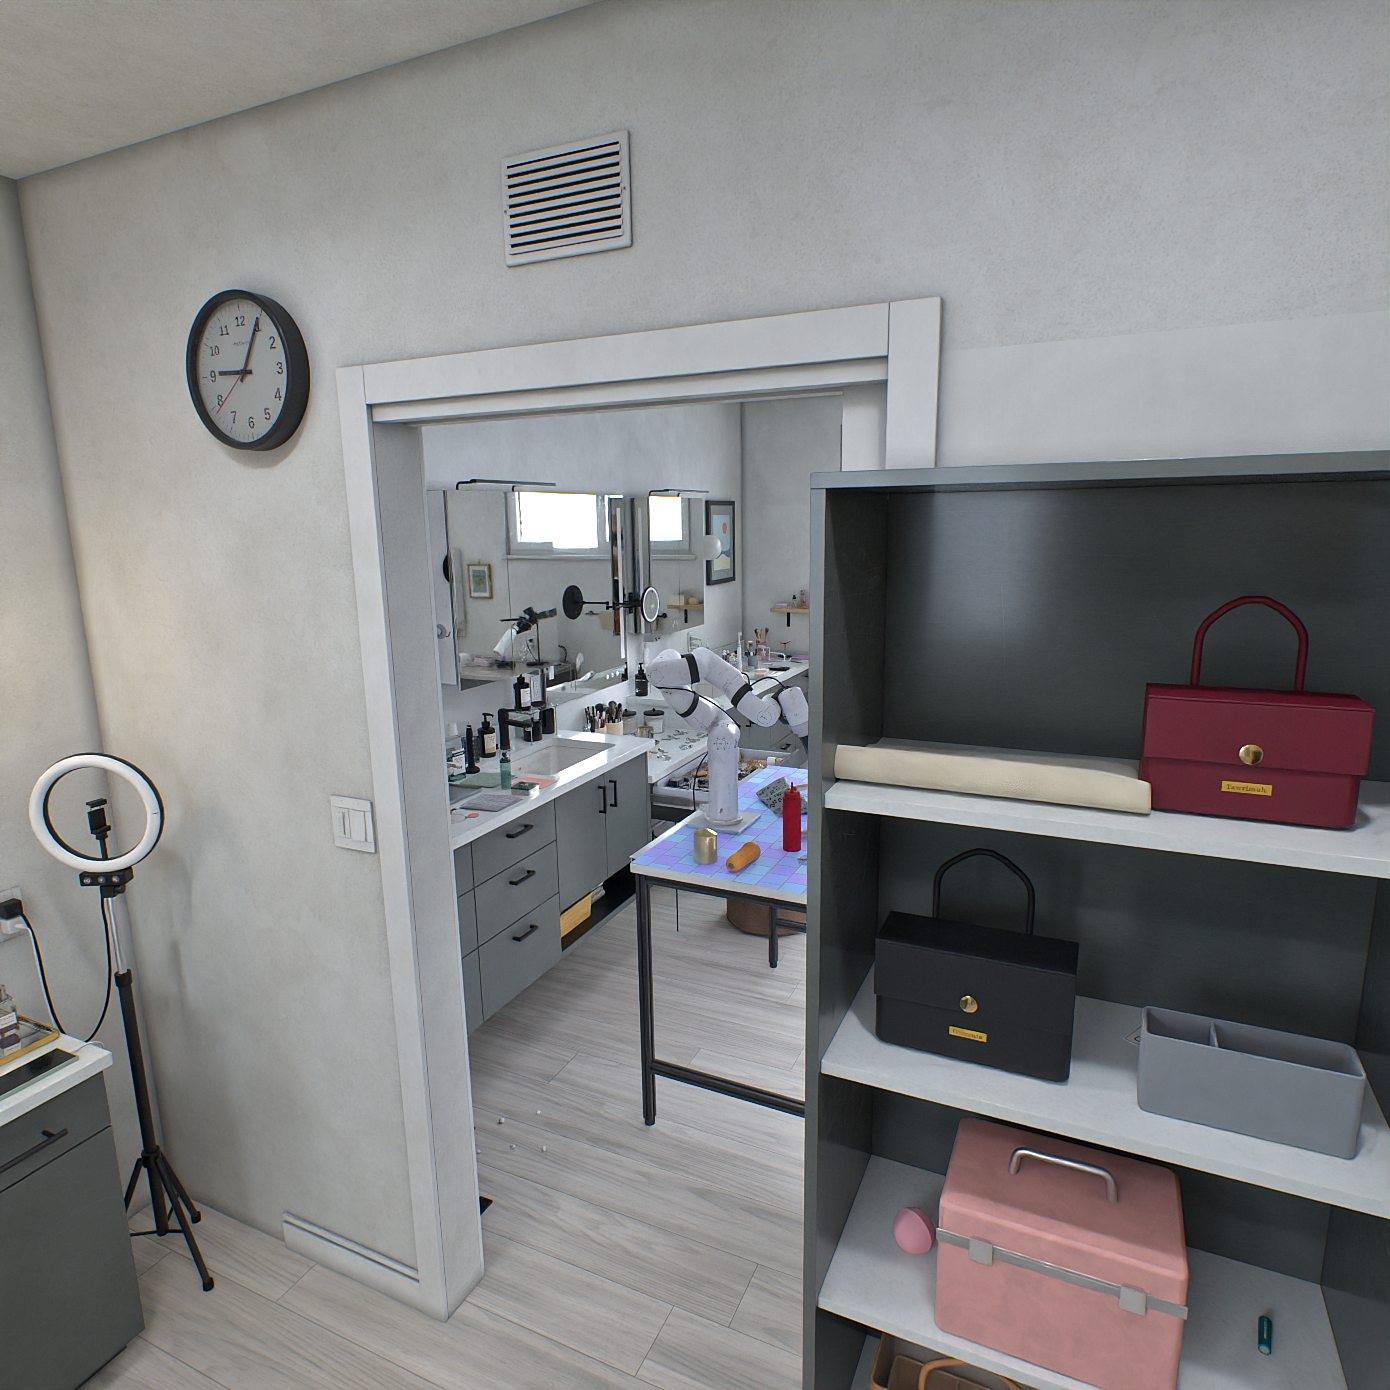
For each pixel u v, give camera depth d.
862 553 1.149
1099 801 0.972
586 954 3.774
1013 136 1.131
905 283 1.219
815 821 1.063
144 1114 2.118
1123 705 1.180
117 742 2.192
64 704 2.133
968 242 1.176
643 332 1.382
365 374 1.631
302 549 1.801
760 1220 2.329
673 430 4.946
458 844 2.618
